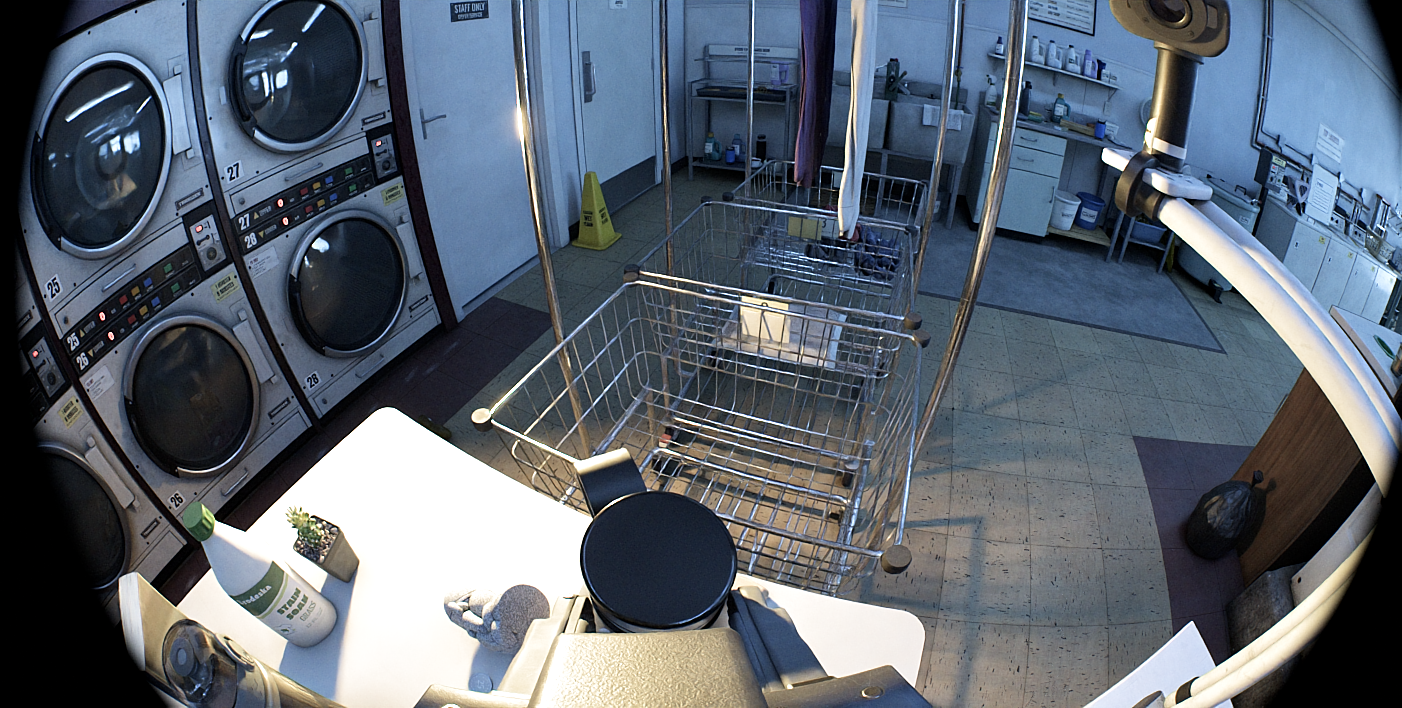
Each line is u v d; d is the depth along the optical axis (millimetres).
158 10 495
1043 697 668
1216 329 2011
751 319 1132
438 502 451
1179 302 2338
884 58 3456
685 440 1641
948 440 1587
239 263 1072
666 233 1483
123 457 515
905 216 3503
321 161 1343
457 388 1811
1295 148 1878
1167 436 1383
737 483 1473
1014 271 2743
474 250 2380
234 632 199
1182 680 153
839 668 310
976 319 2281
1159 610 746
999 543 1166
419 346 1992
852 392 1852
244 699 73
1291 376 1424
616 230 3226
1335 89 1281
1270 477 735
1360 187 1356
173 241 783
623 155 3472
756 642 101
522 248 2757
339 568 315
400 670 259
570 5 2500
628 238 3113
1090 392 1717
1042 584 996
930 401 724
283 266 1256
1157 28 126
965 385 1848
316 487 424
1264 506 709
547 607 343
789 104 3542
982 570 1094
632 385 1893
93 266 458
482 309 2351
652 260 2843
